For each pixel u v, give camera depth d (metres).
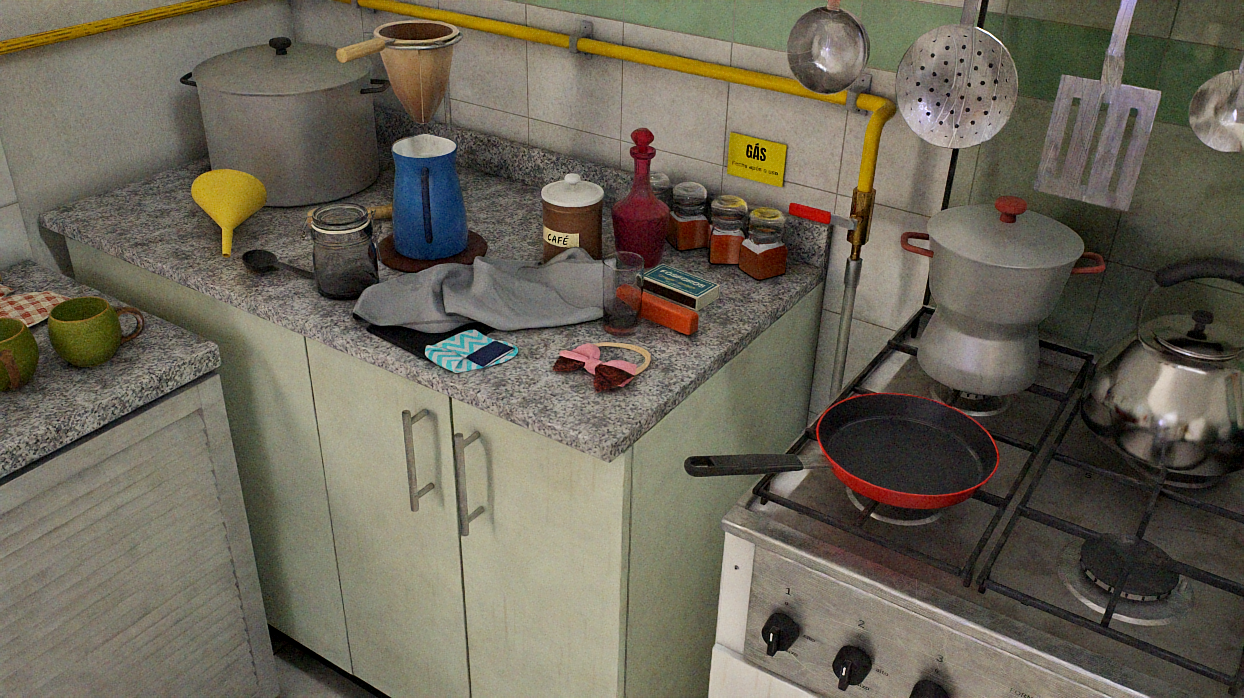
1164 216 1.419
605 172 1.881
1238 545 1.187
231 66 1.838
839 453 1.237
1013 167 1.503
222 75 1.814
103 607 1.600
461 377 1.414
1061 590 1.119
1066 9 1.382
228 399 1.805
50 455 1.458
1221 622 1.084
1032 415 1.401
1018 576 1.135
